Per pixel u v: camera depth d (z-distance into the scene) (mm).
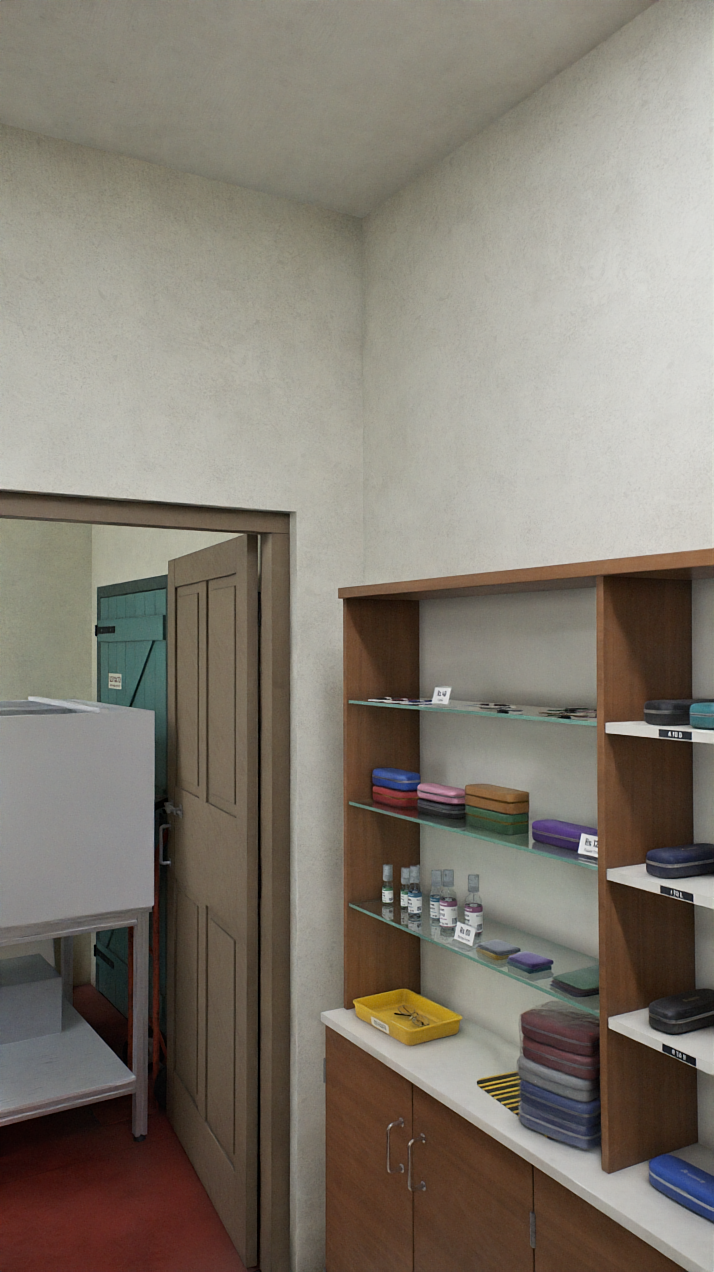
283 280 2843
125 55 2180
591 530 2152
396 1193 2275
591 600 2140
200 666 3428
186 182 2698
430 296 2674
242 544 2980
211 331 2730
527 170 2339
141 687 4693
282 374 2839
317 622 2890
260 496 2801
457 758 2551
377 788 2555
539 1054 1925
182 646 3674
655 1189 1741
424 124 2456
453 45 2143
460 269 2560
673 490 1960
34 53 2177
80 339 2549
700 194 1911
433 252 2663
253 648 2947
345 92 2317
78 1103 3563
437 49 2156
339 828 2922
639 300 2039
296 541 2859
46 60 2201
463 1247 2060
